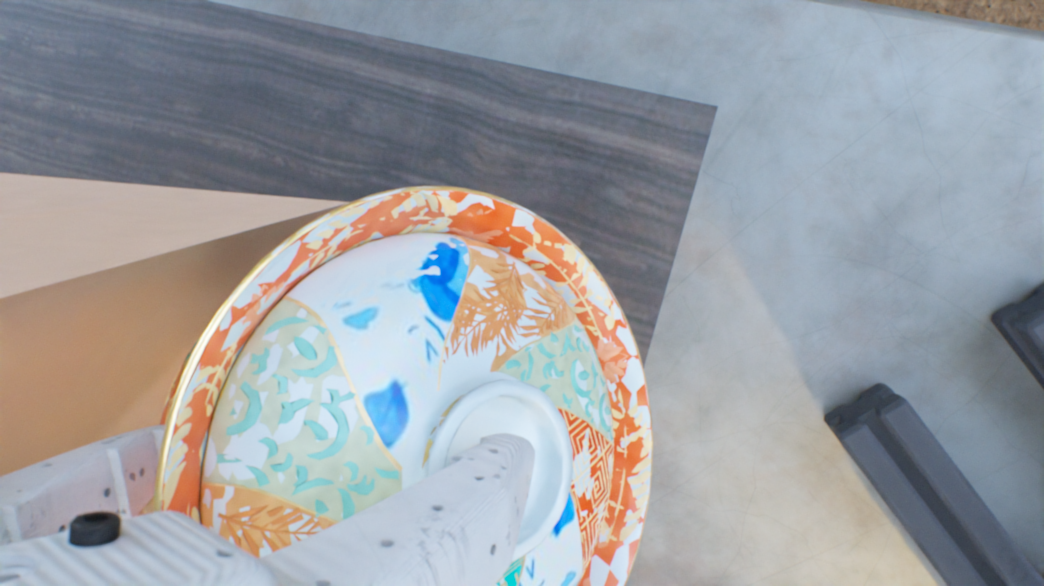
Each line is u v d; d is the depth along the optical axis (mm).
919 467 167
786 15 179
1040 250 172
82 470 101
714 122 186
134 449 112
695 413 198
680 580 205
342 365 109
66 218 168
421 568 74
